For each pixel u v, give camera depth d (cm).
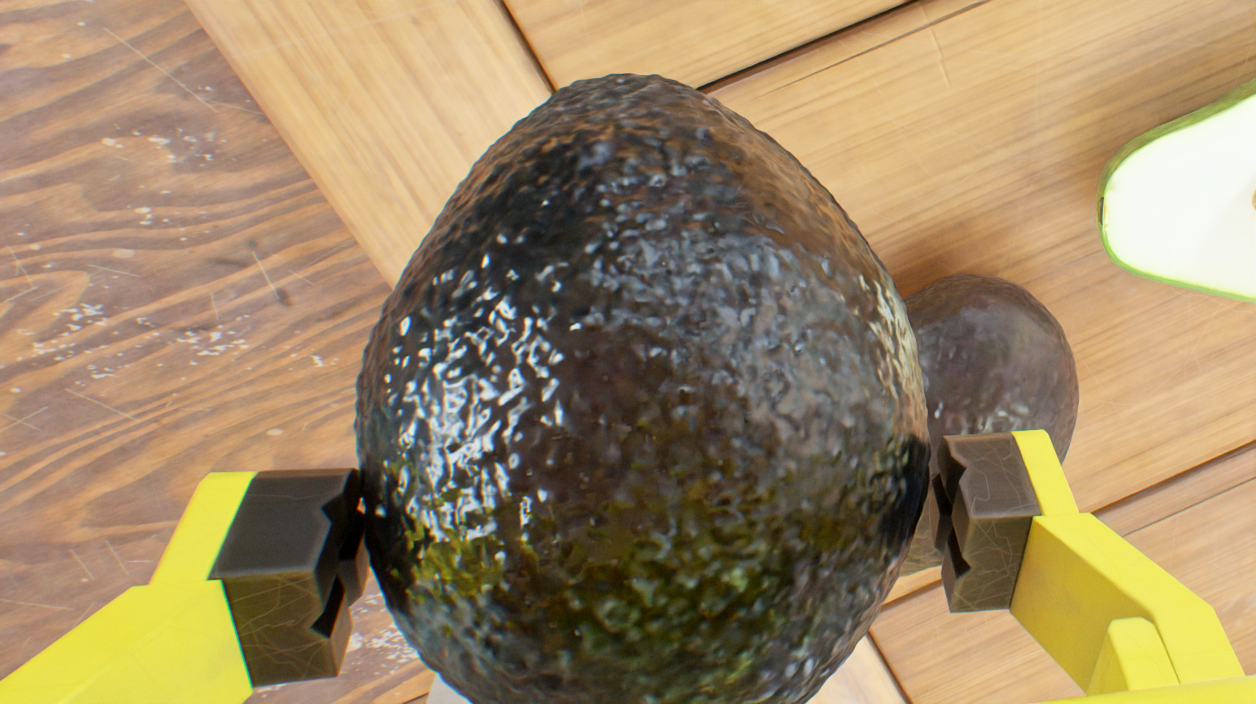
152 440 103.8
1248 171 27.9
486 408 11.1
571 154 12.7
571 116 13.5
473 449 11.1
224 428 104.9
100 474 104.0
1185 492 36.0
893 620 35.4
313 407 106.0
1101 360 33.2
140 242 96.7
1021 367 26.1
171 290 98.8
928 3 27.8
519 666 11.3
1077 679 13.7
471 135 26.5
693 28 26.7
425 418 11.3
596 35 26.3
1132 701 10.5
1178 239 28.3
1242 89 27.8
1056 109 29.7
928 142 29.2
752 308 12.0
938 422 25.7
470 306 11.7
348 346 104.4
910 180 29.6
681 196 12.5
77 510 104.8
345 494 12.2
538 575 10.9
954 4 27.9
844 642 13.0
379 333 12.5
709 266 12.0
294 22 24.7
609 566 11.0
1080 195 30.9
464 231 12.4
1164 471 35.5
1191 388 34.4
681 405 11.3
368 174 26.4
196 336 100.9
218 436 105.1
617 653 11.2
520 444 11.0
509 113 26.5
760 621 11.7
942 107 28.9
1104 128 30.2
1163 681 11.6
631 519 11.0
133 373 101.0
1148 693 10.7
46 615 108.3
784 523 11.6
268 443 106.4
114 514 105.8
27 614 107.8
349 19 25.0
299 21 24.7
